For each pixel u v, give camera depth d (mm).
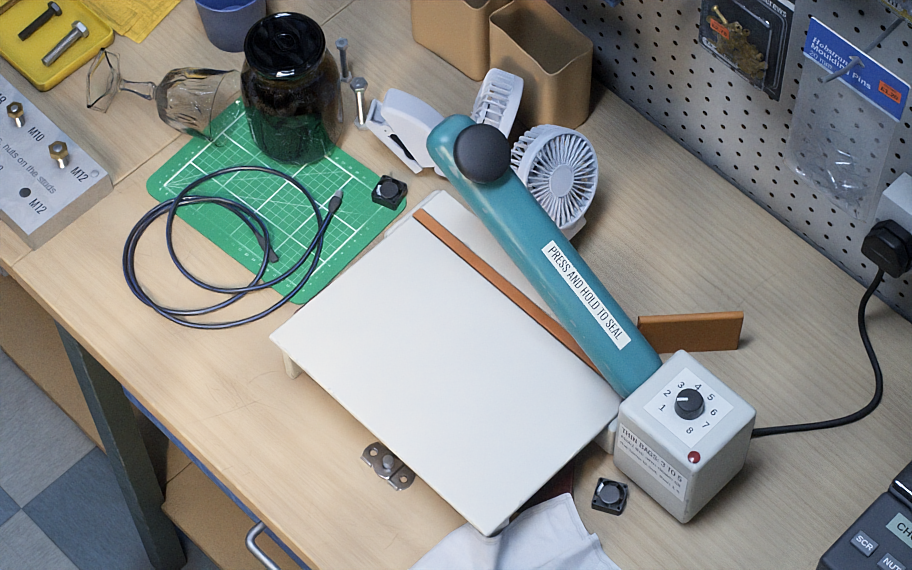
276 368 1976
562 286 1797
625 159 2101
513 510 1811
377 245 1962
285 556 2601
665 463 1797
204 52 2186
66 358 2764
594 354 1810
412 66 2170
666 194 2076
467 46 2111
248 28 2149
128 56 2185
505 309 1921
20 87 2166
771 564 1856
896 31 1704
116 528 2865
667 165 2096
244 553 2605
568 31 2047
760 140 1991
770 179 2026
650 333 1940
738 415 1789
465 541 1847
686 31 1963
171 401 1959
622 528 1879
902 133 1797
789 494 1894
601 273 2027
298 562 2026
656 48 2028
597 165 1977
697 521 1881
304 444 1931
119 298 2022
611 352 1805
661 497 1860
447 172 1791
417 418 1861
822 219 2000
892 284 1979
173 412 1952
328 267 2033
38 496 2894
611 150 2107
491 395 1872
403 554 1869
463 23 2084
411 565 1863
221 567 2596
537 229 1795
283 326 1916
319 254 2037
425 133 2039
